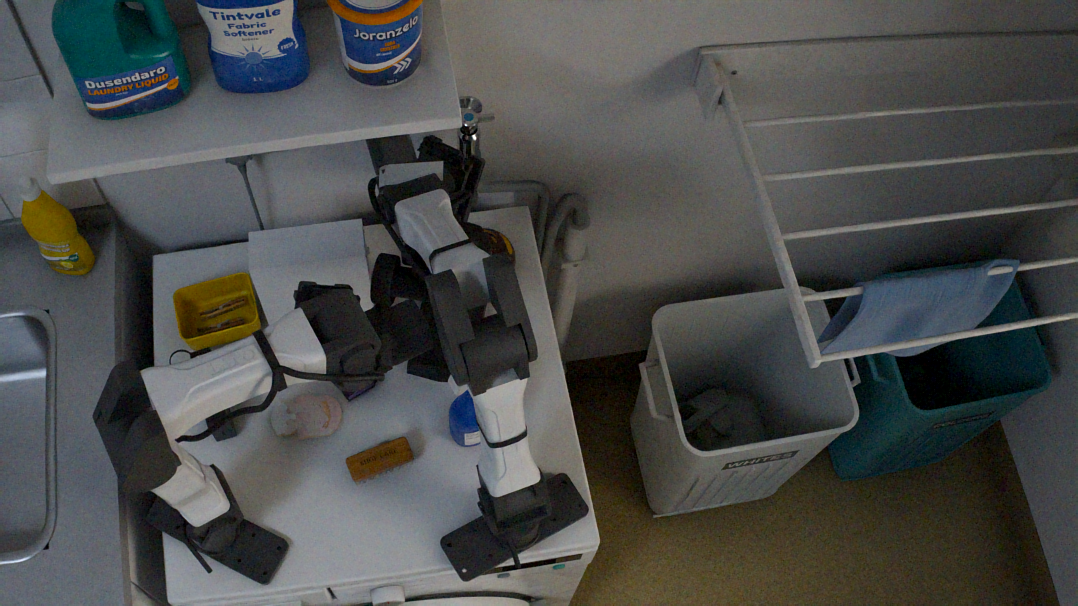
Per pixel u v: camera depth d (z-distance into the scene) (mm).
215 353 1015
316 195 1594
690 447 1856
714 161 1723
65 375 1395
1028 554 2276
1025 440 2262
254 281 1395
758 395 2391
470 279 1120
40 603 1243
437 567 1377
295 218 1639
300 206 1612
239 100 1157
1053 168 1960
